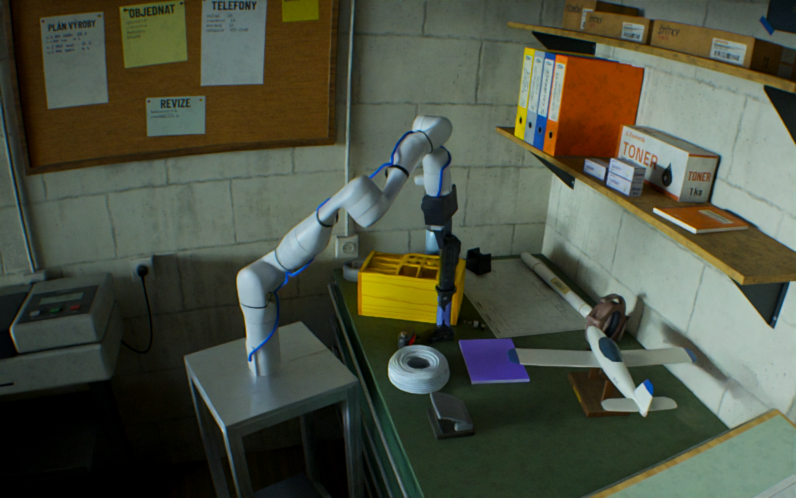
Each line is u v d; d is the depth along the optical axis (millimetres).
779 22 1265
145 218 1852
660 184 1630
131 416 2219
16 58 1363
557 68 1725
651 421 1675
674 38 1251
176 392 2258
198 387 1636
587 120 1808
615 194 1550
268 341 1614
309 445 2175
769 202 1431
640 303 2020
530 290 2285
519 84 2160
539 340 1979
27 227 1662
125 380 2128
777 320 1471
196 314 2128
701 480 1240
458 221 2387
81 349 1573
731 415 1678
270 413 1545
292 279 2227
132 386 2155
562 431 1593
